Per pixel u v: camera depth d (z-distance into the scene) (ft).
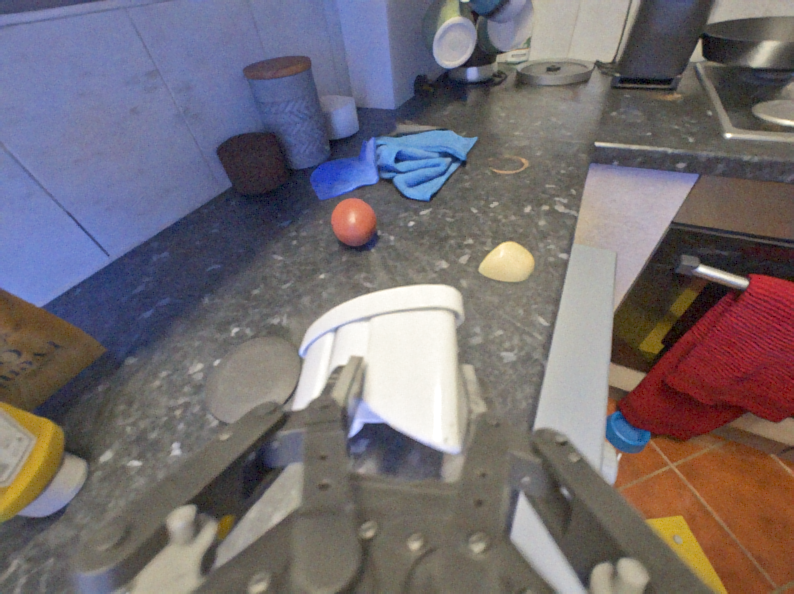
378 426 0.861
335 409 0.374
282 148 1.965
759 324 2.001
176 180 1.691
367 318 0.613
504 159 1.871
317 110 1.916
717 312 2.238
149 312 1.255
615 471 1.075
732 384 2.333
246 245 1.511
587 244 2.436
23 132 1.179
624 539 0.244
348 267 1.330
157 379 1.033
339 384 0.429
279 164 1.799
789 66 2.024
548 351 0.981
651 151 1.820
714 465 3.231
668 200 2.000
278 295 1.253
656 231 2.152
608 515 0.262
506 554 0.232
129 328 1.205
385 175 1.770
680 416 3.013
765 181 1.690
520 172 1.747
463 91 2.859
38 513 0.763
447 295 0.561
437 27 2.129
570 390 1.096
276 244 1.493
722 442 3.371
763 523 2.890
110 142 1.408
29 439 0.730
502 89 2.793
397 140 1.950
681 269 2.136
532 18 2.236
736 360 2.208
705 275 2.072
